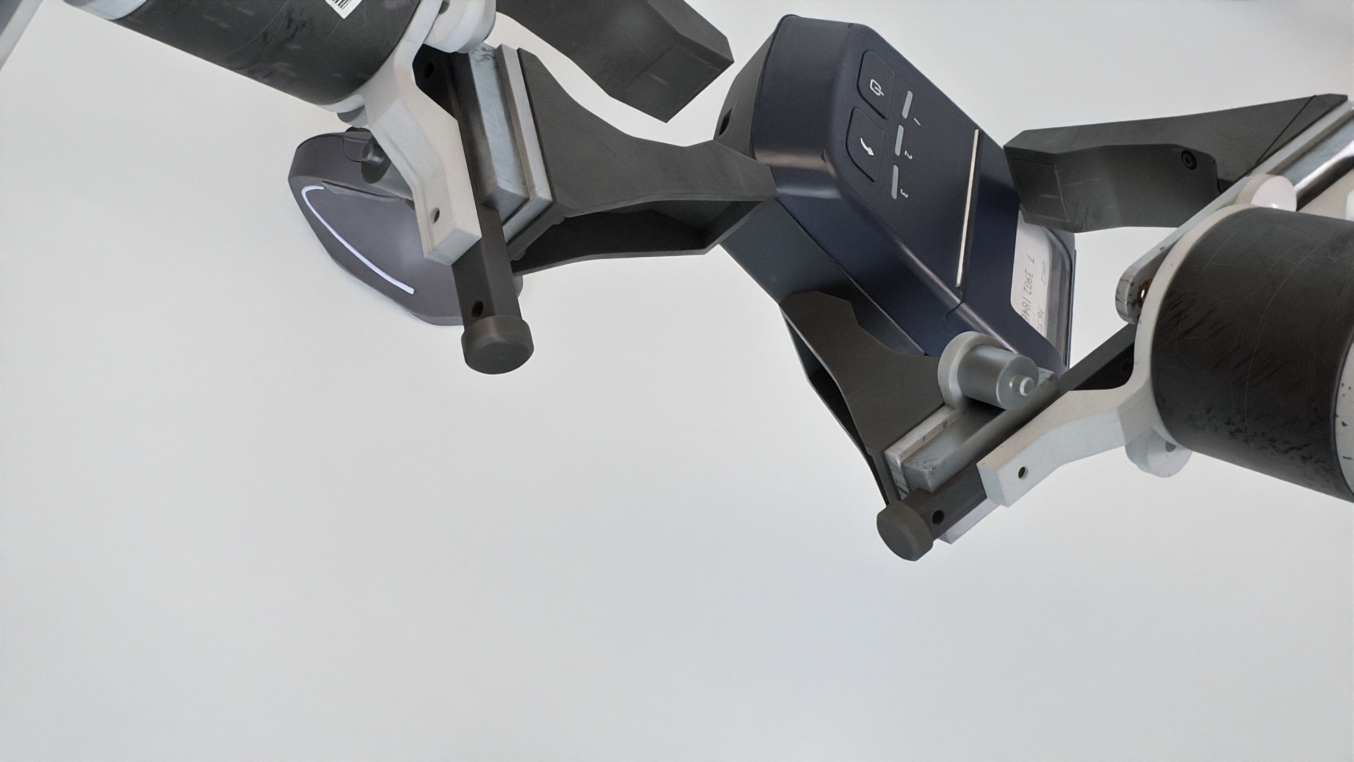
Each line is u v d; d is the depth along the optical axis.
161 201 0.757
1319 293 0.323
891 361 0.385
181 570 0.669
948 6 0.801
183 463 0.693
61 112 0.783
